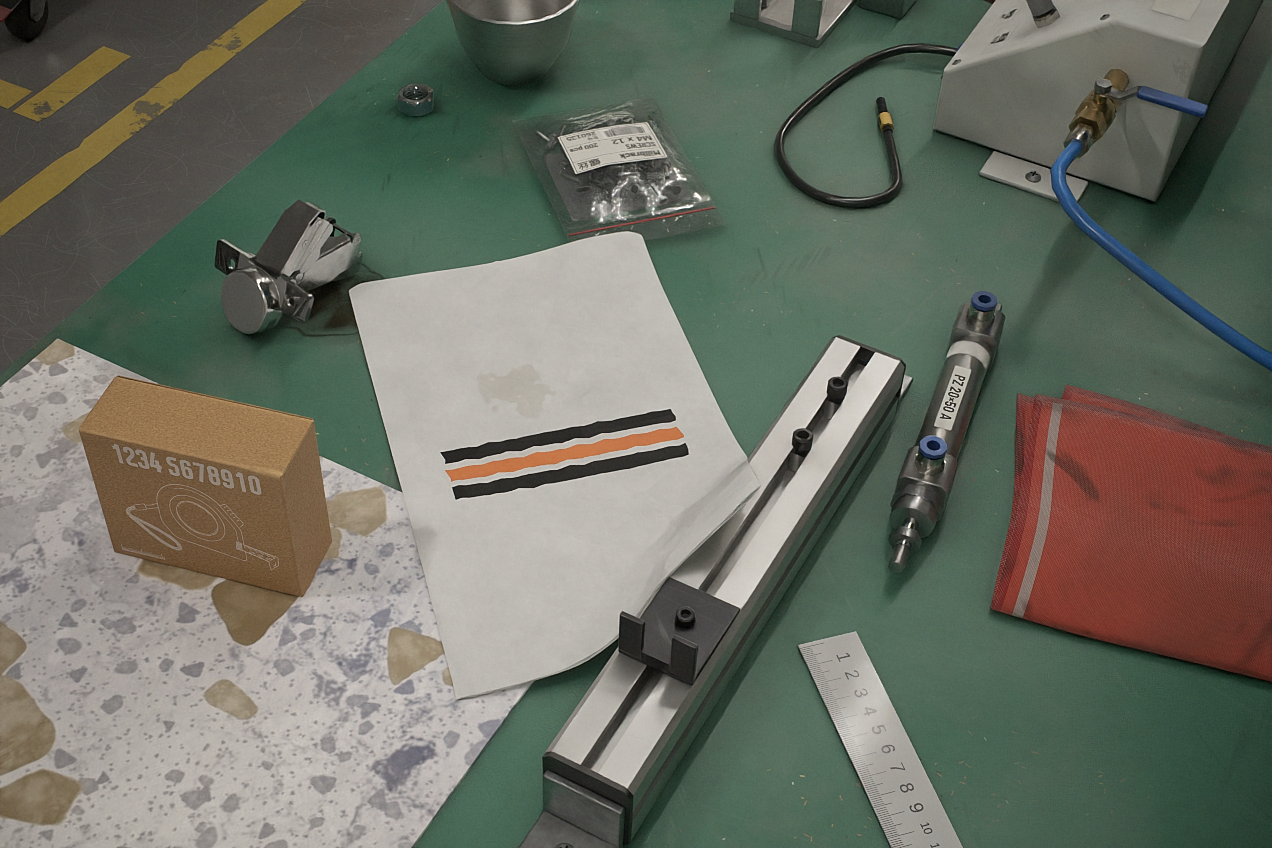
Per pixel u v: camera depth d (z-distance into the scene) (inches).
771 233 38.13
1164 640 30.08
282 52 99.35
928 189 39.43
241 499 28.82
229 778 27.74
